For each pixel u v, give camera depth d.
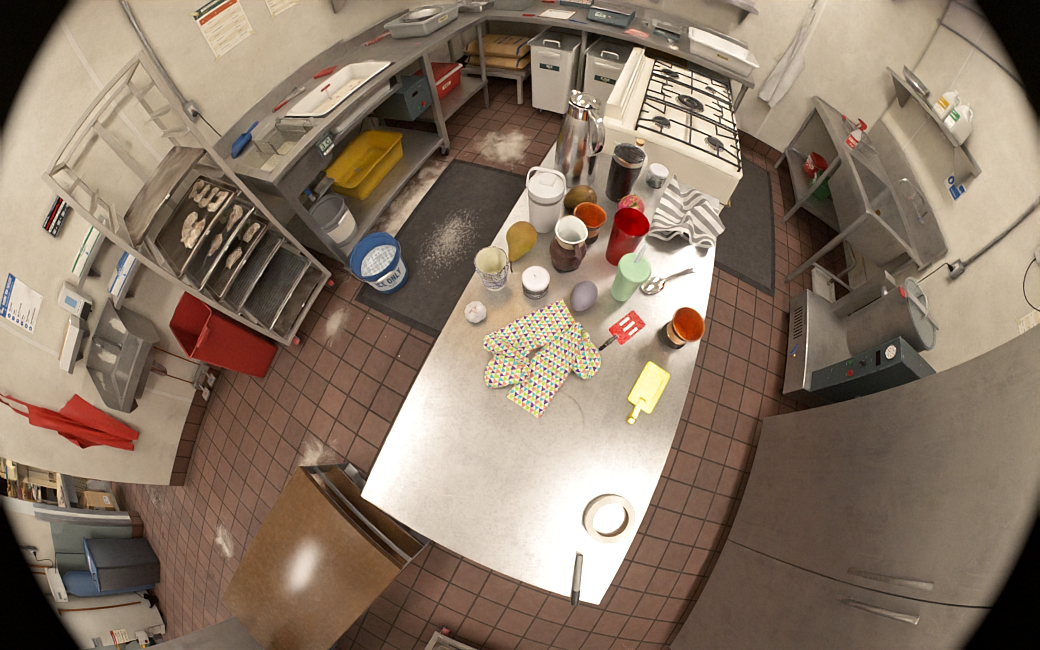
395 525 1.170
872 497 0.461
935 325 0.594
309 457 1.419
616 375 0.687
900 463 0.406
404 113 1.601
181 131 0.579
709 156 0.978
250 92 1.072
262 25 0.844
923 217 0.777
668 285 0.767
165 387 1.124
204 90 0.786
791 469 0.945
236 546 1.140
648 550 1.231
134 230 0.573
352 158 1.892
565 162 0.806
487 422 0.656
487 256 0.724
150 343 0.806
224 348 1.222
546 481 0.607
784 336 1.621
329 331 1.698
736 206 1.999
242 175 1.032
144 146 0.605
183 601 0.781
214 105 0.900
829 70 1.159
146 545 0.871
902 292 0.680
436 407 0.668
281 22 0.938
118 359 0.719
